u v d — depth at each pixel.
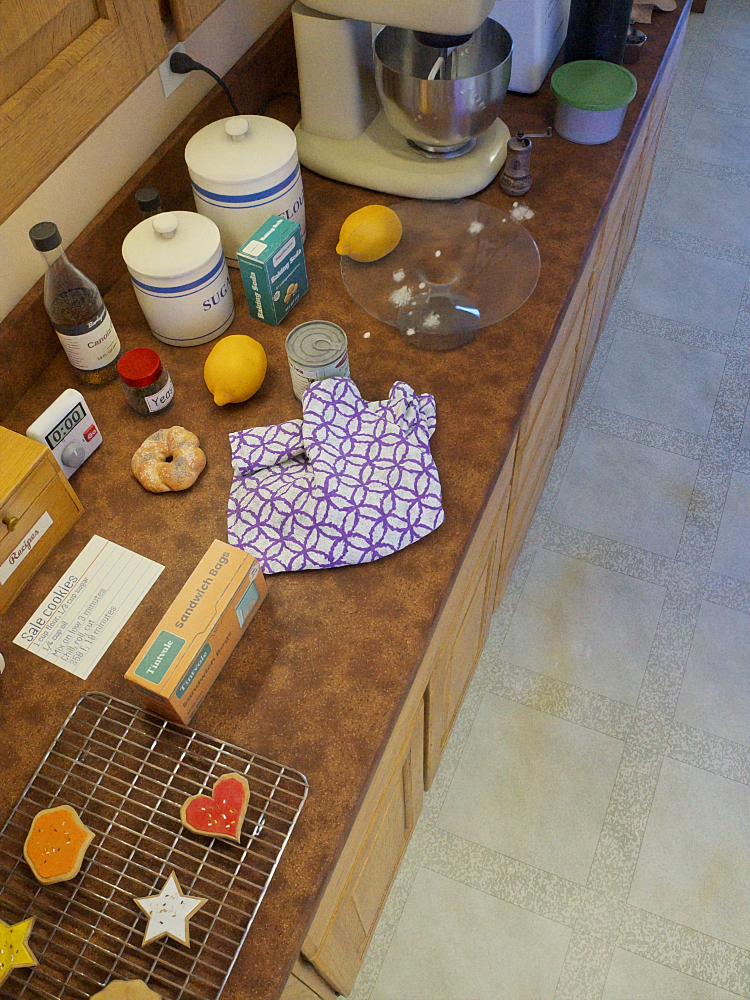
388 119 1.302
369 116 1.389
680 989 1.522
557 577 1.997
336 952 1.118
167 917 0.762
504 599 1.972
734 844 1.655
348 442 1.034
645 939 1.571
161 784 0.837
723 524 2.056
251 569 0.902
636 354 2.366
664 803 1.706
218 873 0.806
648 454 2.178
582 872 1.642
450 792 1.738
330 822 0.828
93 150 1.156
